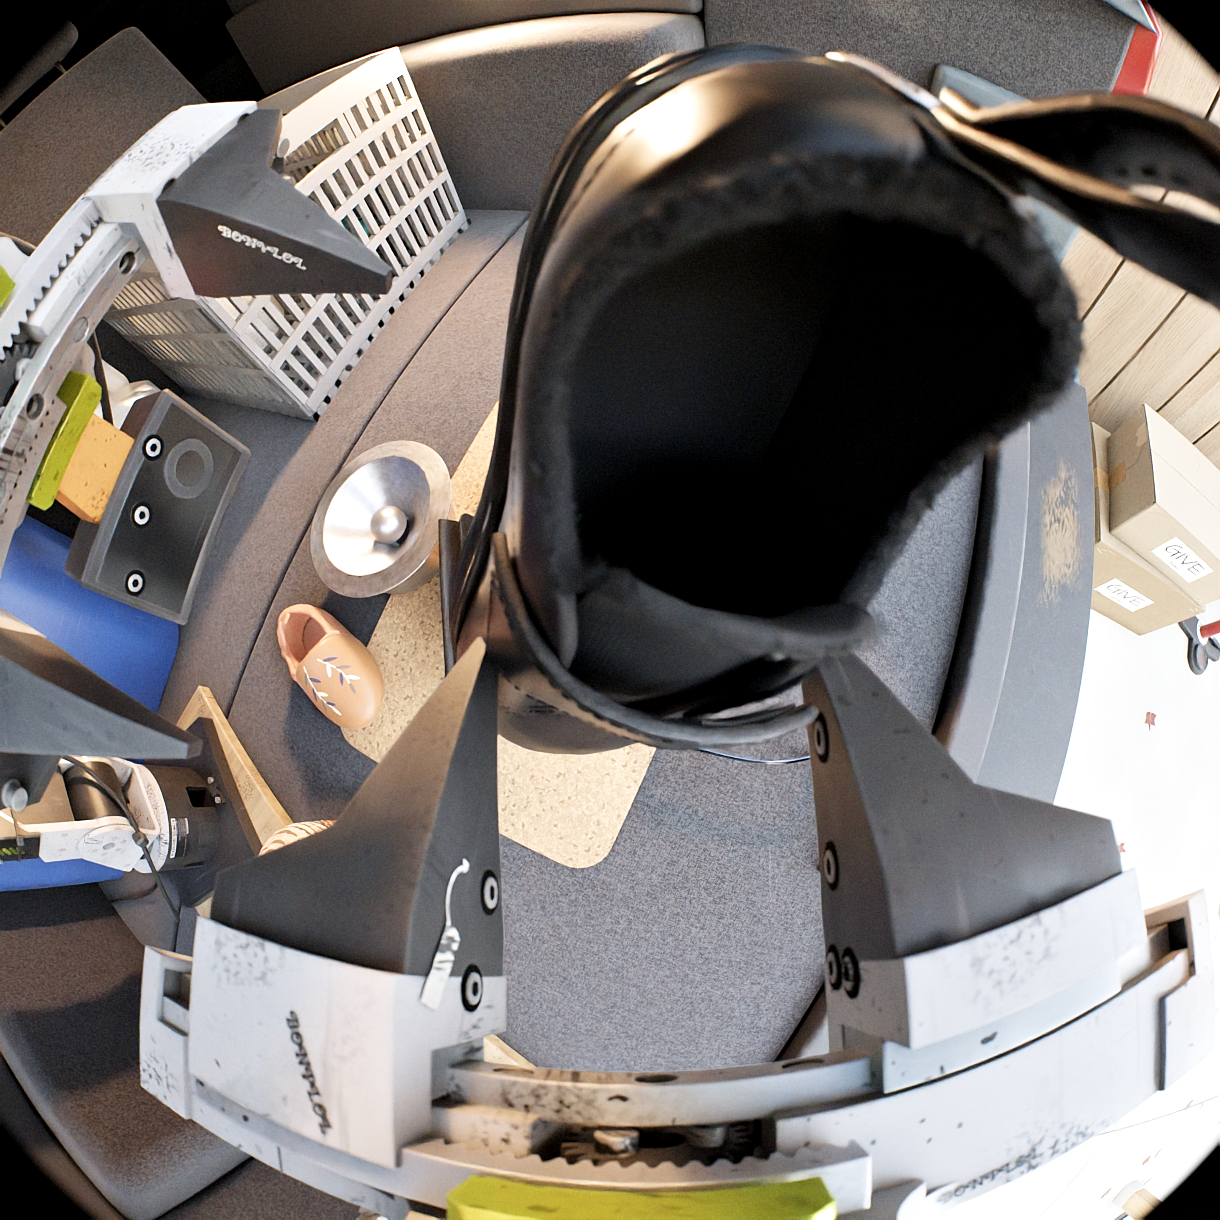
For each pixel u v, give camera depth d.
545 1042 0.300
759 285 0.074
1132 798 0.747
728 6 0.241
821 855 0.078
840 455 0.078
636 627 0.061
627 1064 0.289
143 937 0.342
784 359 0.086
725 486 0.114
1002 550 0.334
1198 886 0.612
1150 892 0.661
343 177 0.329
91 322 0.061
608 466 0.110
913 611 0.354
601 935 0.321
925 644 0.346
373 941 0.051
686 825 0.336
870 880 0.054
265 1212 0.146
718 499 0.118
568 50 0.285
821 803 0.079
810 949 0.301
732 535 0.130
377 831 0.064
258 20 0.234
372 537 0.392
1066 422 0.378
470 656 0.093
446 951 0.059
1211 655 0.757
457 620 0.139
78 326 0.057
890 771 0.061
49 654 0.057
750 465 0.109
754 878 0.320
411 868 0.059
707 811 0.337
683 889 0.324
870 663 0.348
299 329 0.387
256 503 0.451
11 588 0.208
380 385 0.467
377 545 0.390
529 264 0.061
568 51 0.286
